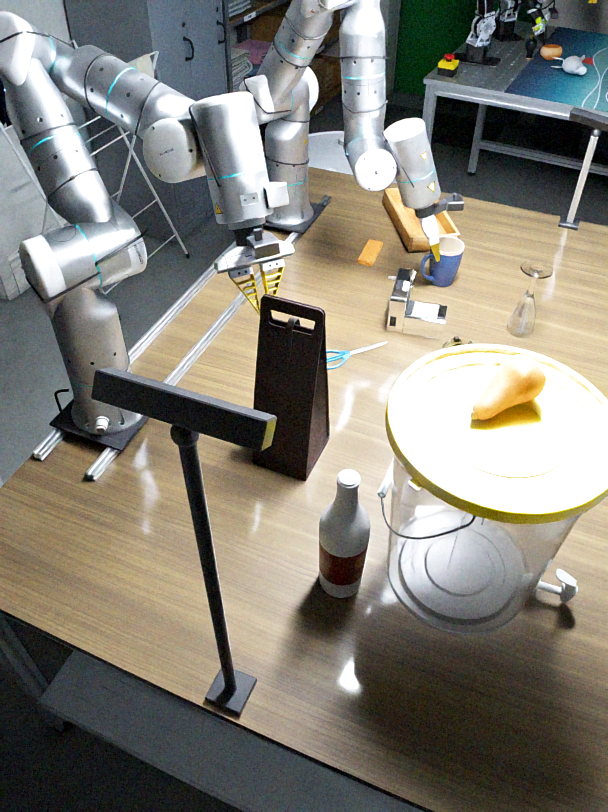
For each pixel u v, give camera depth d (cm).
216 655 105.5
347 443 138.5
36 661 185.3
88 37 288.6
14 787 161.3
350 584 109.7
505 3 308.8
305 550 119.8
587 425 91.0
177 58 295.7
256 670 103.8
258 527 123.4
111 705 154.1
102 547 120.1
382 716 98.6
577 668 103.6
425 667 104.0
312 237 198.0
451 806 89.5
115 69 115.0
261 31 416.9
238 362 157.0
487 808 89.3
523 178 402.8
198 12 298.6
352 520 99.5
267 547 120.3
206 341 159.6
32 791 160.8
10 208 295.0
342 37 147.1
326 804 139.0
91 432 136.5
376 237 198.0
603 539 121.1
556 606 111.4
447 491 81.1
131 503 127.3
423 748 95.2
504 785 91.4
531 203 379.5
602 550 119.4
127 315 302.1
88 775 163.8
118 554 119.1
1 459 239.9
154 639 107.4
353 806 138.7
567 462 86.2
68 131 115.1
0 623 133.1
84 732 171.5
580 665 103.9
